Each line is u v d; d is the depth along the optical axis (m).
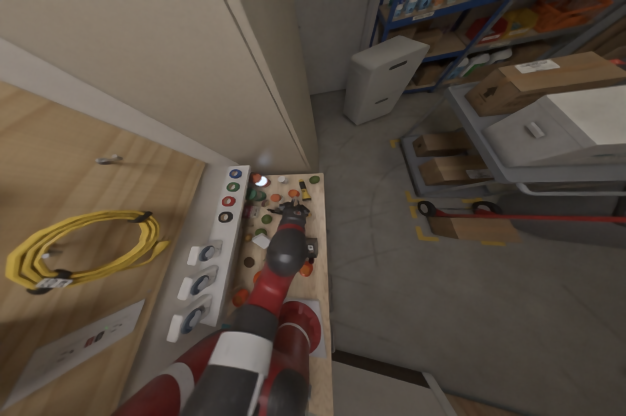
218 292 0.495
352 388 0.882
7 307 0.215
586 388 0.821
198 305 0.441
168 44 0.229
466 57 1.568
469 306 1.055
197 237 0.546
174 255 0.462
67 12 0.194
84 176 0.289
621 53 1.185
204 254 0.471
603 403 0.792
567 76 0.645
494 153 0.751
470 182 1.191
